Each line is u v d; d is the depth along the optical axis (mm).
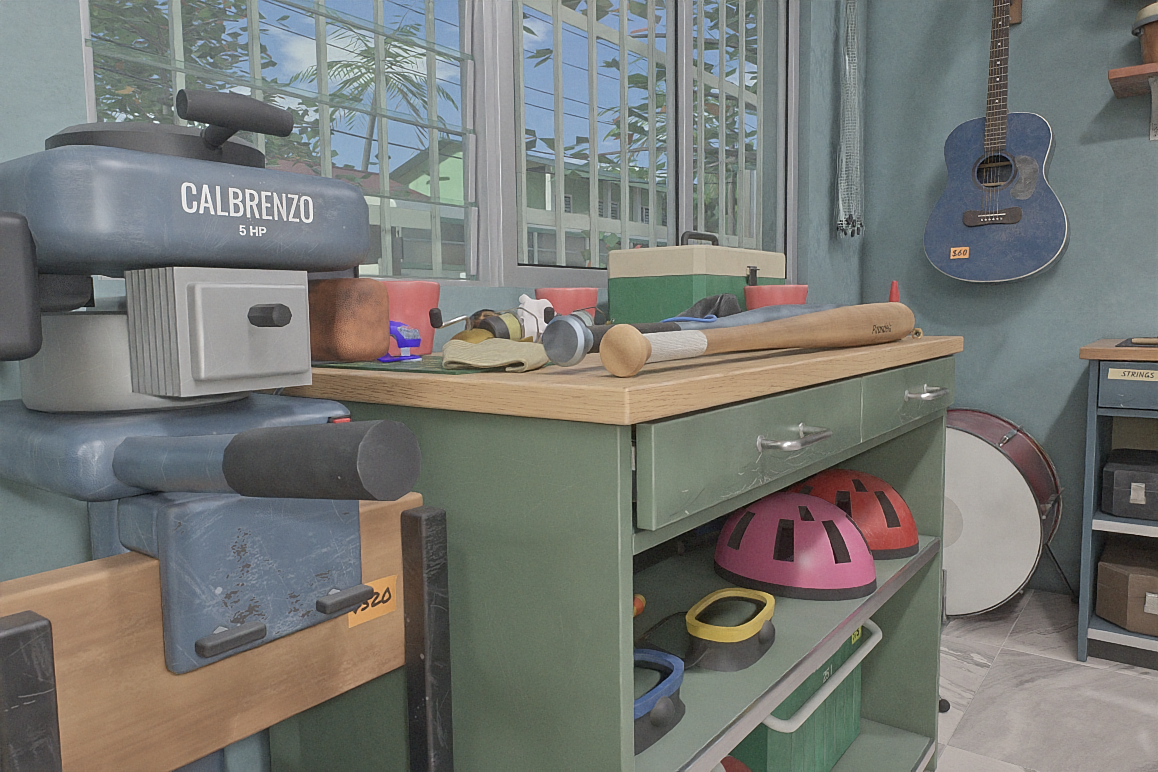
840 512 1291
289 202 583
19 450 559
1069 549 2540
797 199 2456
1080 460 2503
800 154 2441
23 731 458
